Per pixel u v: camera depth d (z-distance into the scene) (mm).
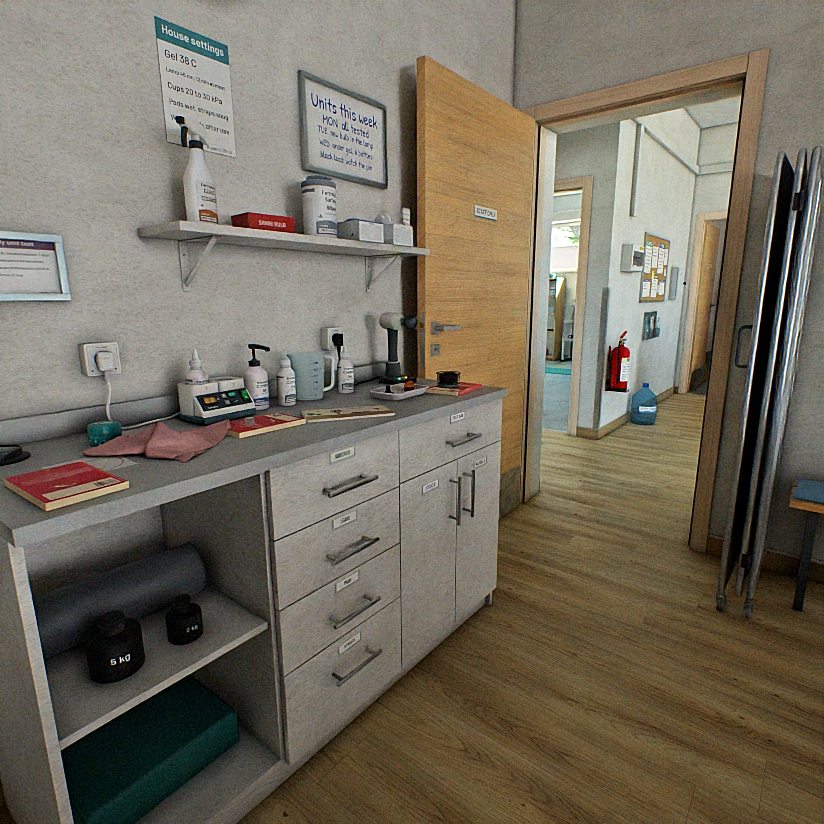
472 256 2340
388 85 2006
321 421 1396
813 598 2133
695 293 6298
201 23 1421
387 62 1986
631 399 5218
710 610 2056
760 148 2119
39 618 1050
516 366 2818
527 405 3020
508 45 2626
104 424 1177
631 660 1777
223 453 1114
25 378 1212
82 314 1287
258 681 1294
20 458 1067
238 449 1143
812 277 2087
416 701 1602
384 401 1663
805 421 2183
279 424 1316
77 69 1213
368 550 1420
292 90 1673
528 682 1678
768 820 1232
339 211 1895
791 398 2199
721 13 2123
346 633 1396
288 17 1628
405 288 2243
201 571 1288
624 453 4121
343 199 1902
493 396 1816
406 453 1497
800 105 2020
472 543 1877
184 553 1287
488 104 2282
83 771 1150
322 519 1266
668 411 5614
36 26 1143
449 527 1737
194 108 1434
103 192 1288
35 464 1048
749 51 2088
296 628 1246
